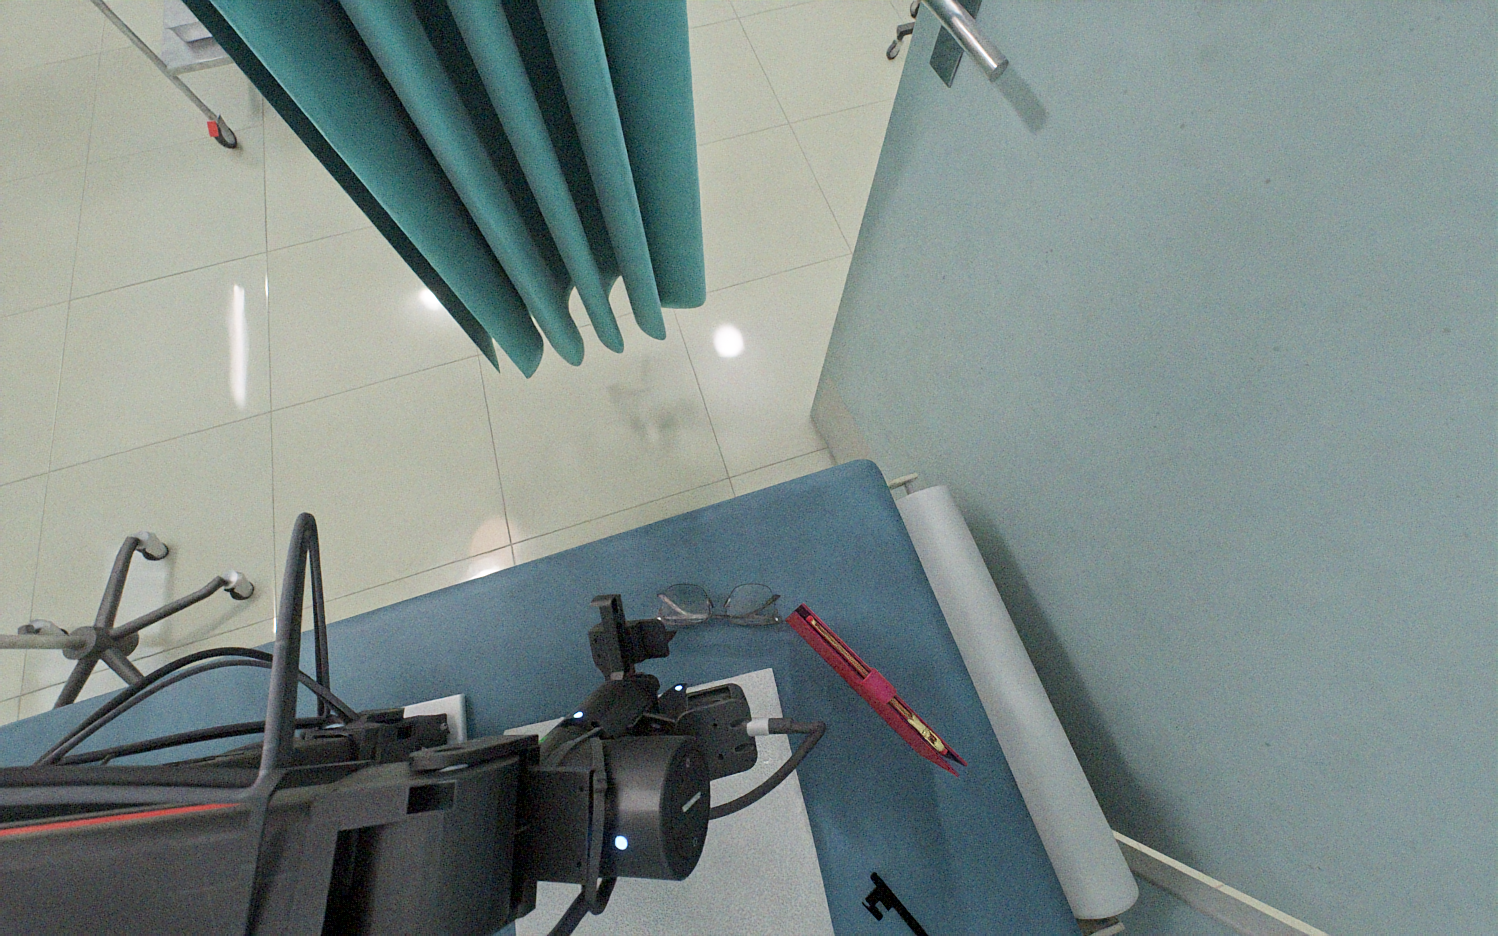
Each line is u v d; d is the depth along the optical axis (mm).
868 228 788
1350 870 461
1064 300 508
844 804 525
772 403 1455
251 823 178
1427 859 398
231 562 1325
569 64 641
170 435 1442
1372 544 352
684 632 580
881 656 570
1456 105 252
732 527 619
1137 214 412
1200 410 426
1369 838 434
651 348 1517
